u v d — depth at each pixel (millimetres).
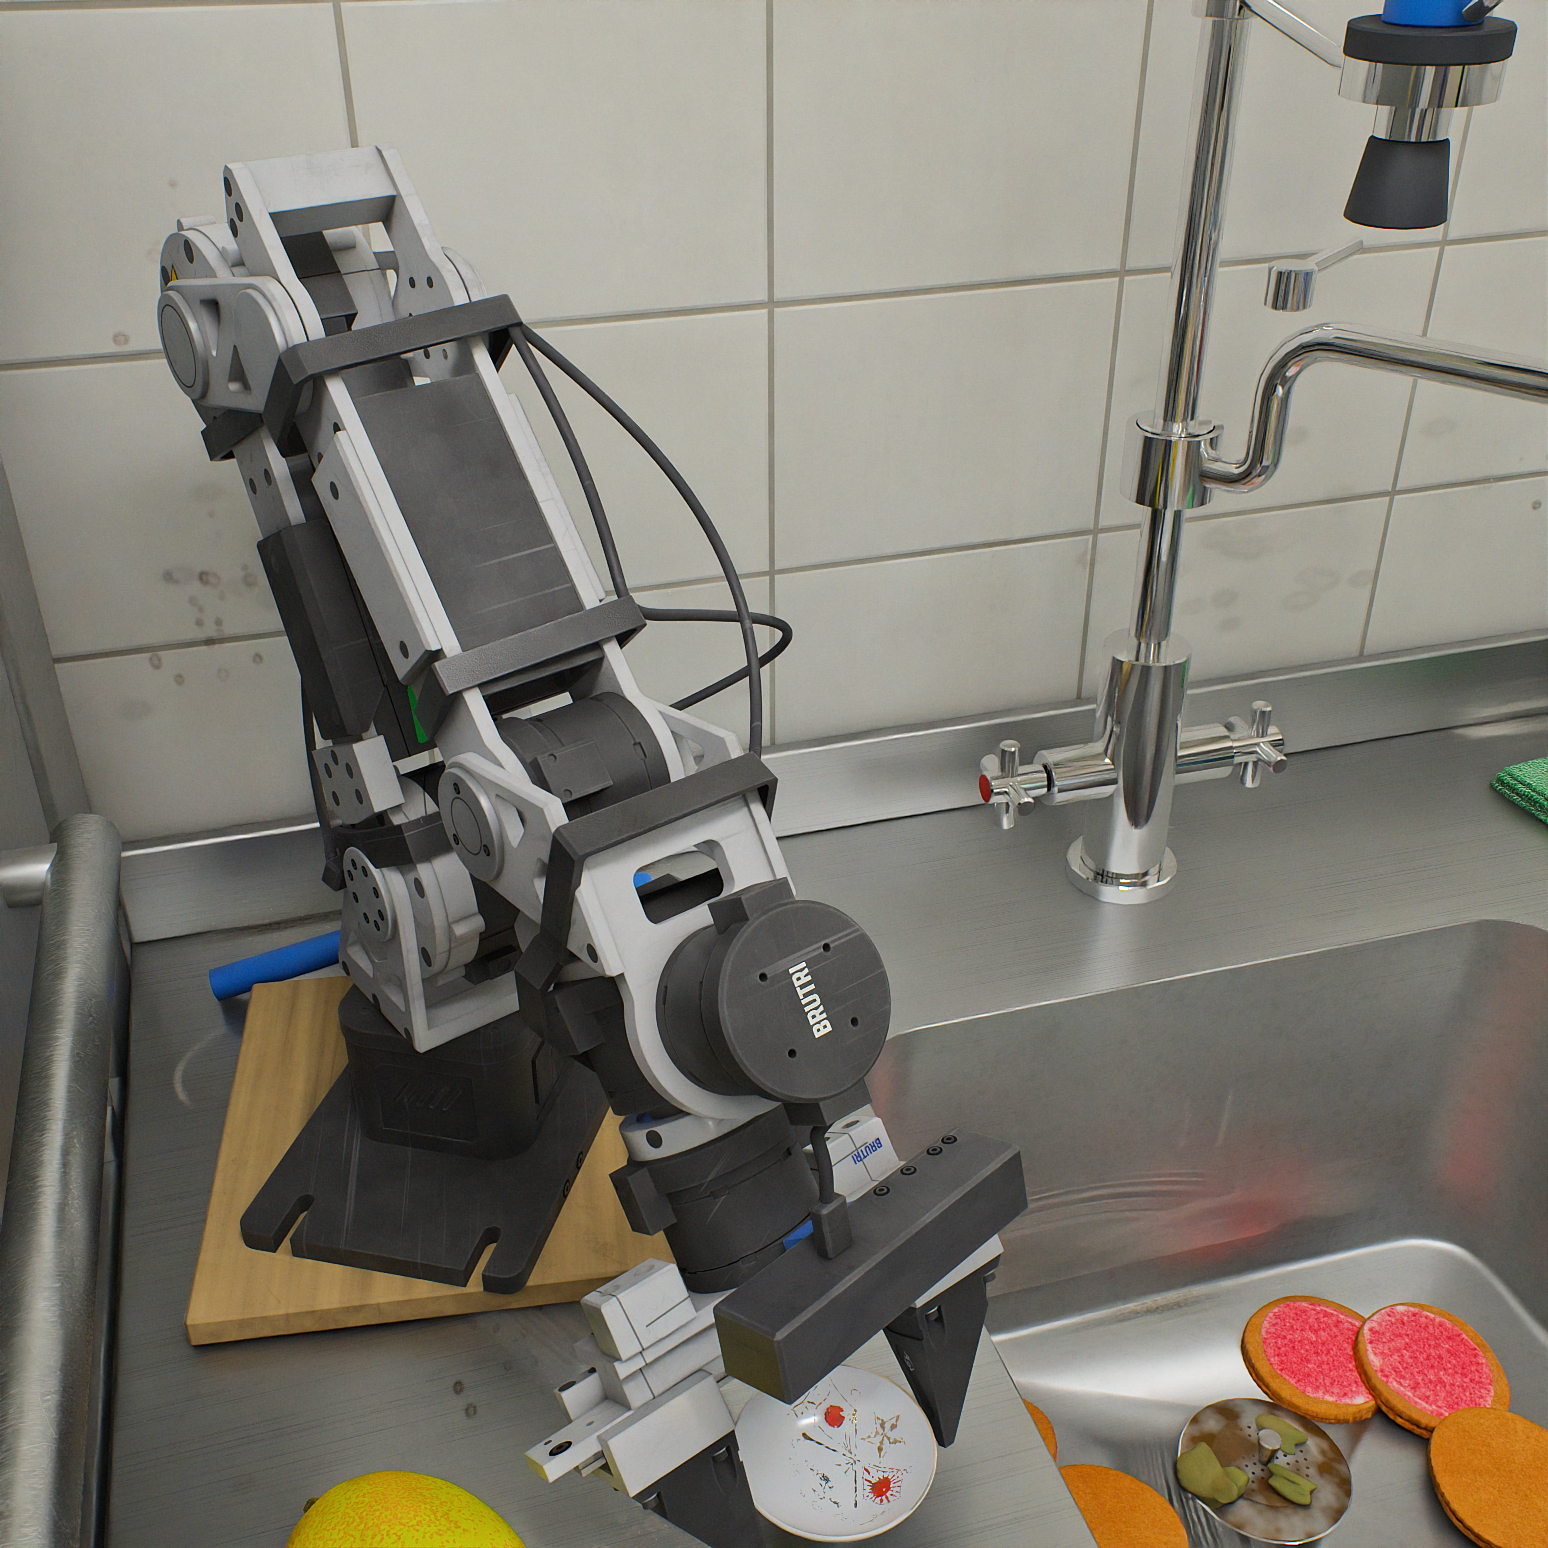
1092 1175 975
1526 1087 999
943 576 996
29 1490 426
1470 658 1124
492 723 583
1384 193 658
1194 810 1063
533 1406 679
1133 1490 918
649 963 552
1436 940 960
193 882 939
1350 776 1098
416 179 807
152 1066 860
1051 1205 978
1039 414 962
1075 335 944
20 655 773
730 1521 590
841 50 834
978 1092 917
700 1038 527
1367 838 1034
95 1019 591
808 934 526
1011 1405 679
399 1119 762
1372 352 769
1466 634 1132
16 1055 652
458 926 680
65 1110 545
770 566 960
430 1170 756
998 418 955
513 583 604
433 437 606
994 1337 1018
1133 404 976
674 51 812
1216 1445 948
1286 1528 908
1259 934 950
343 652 668
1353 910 969
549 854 545
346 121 787
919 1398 647
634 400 890
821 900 981
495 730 583
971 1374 692
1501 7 922
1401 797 1075
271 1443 666
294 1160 763
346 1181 751
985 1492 645
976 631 1021
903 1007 895
